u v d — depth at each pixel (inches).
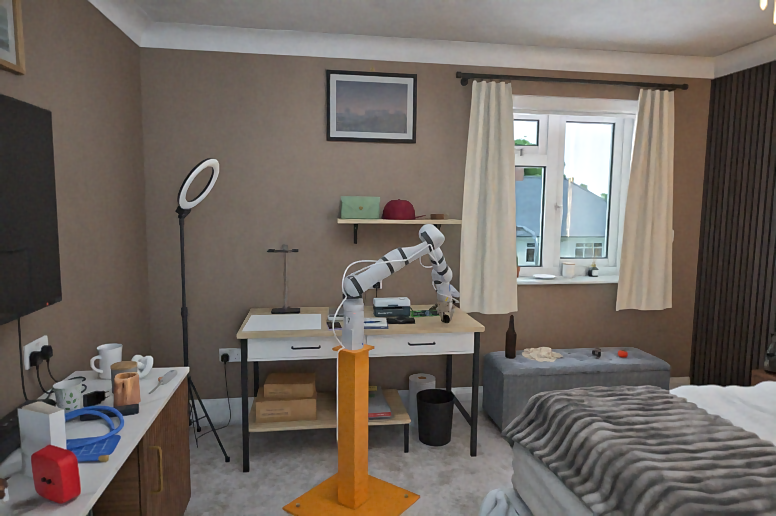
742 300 128.88
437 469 107.33
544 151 141.41
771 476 51.48
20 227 59.92
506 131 126.12
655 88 136.44
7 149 57.43
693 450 56.44
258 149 122.19
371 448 116.11
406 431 113.74
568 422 63.92
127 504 62.77
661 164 134.33
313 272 127.31
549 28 113.34
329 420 112.24
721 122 135.21
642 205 136.40
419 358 134.00
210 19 110.19
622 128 144.31
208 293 123.87
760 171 123.65
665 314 144.03
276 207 124.26
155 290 121.88
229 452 113.50
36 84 72.37
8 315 57.47
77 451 55.58
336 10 104.12
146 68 116.52
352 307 89.19
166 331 123.26
